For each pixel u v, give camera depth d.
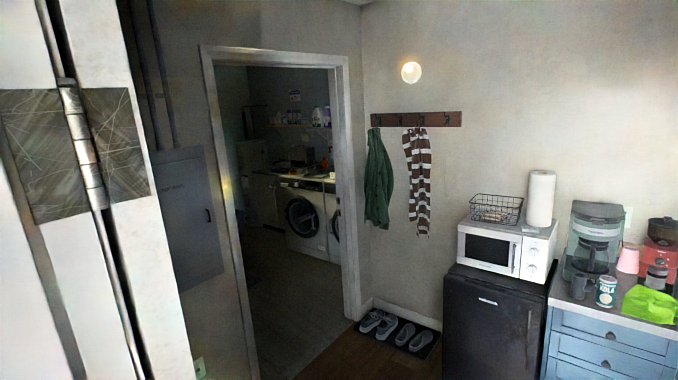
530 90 1.877
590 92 1.717
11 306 0.215
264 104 5.138
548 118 1.856
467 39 2.013
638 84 1.599
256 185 4.853
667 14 1.486
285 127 4.975
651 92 1.578
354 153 2.545
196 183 1.468
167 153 1.377
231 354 1.863
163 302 0.307
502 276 1.817
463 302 1.827
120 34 0.256
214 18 1.564
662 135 1.591
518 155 1.995
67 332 0.249
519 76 1.893
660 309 1.333
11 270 0.213
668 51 1.512
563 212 1.922
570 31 1.707
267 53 1.800
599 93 1.696
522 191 2.029
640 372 1.394
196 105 1.545
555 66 1.780
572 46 1.717
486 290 1.728
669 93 1.542
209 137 1.613
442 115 2.200
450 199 2.326
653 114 1.592
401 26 2.243
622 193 1.736
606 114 1.699
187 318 1.632
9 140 0.213
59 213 0.237
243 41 1.697
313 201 3.782
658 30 1.515
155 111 1.362
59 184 0.235
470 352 1.876
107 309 0.268
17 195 0.219
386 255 2.795
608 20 1.610
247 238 4.747
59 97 0.230
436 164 2.327
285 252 4.228
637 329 1.324
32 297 0.222
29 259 0.219
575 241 1.701
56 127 0.230
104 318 0.267
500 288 1.717
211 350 1.759
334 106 2.415
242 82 5.172
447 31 2.072
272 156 5.320
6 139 0.212
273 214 4.771
